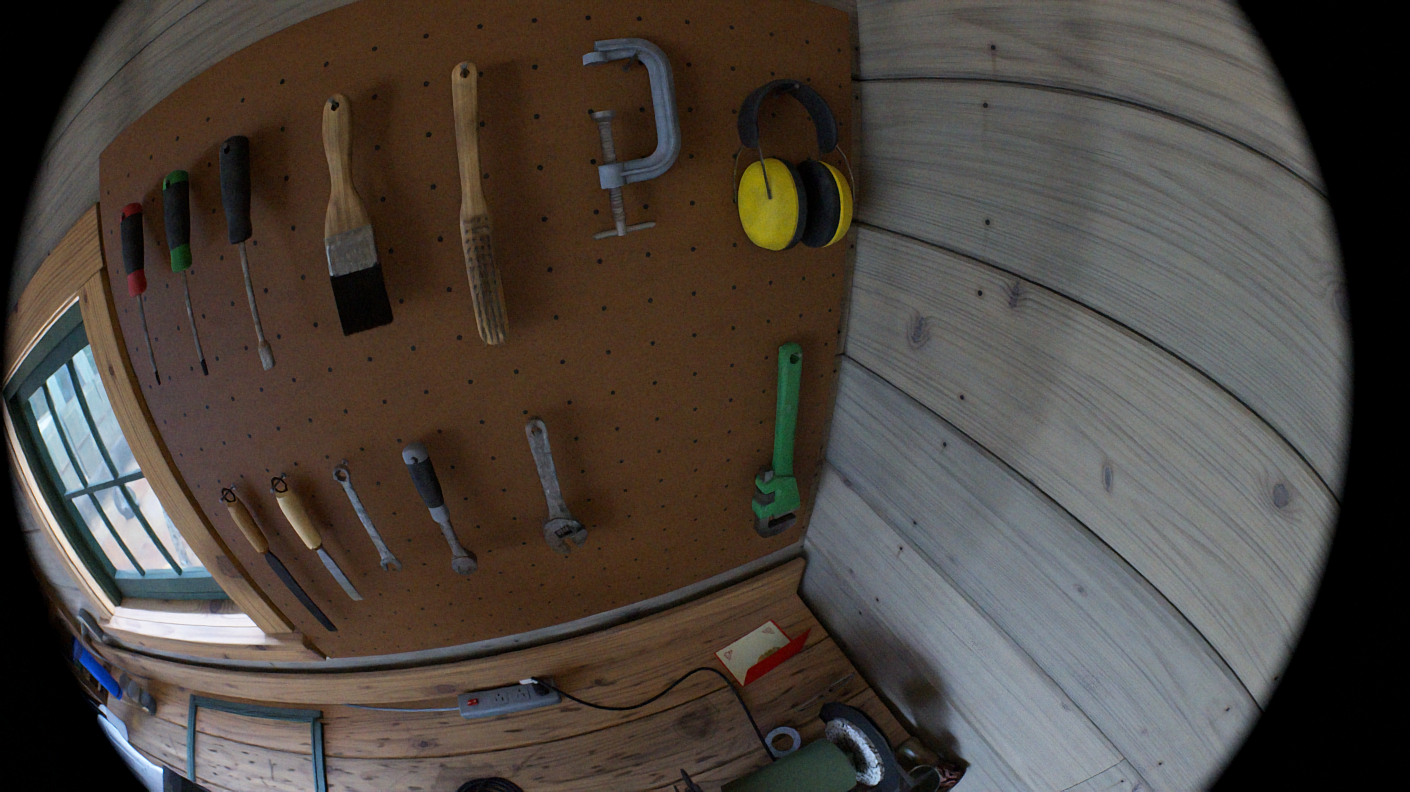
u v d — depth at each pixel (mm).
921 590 561
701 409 569
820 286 558
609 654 737
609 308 460
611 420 523
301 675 489
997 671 403
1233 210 99
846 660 730
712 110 402
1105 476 279
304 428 365
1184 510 181
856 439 673
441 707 614
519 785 495
